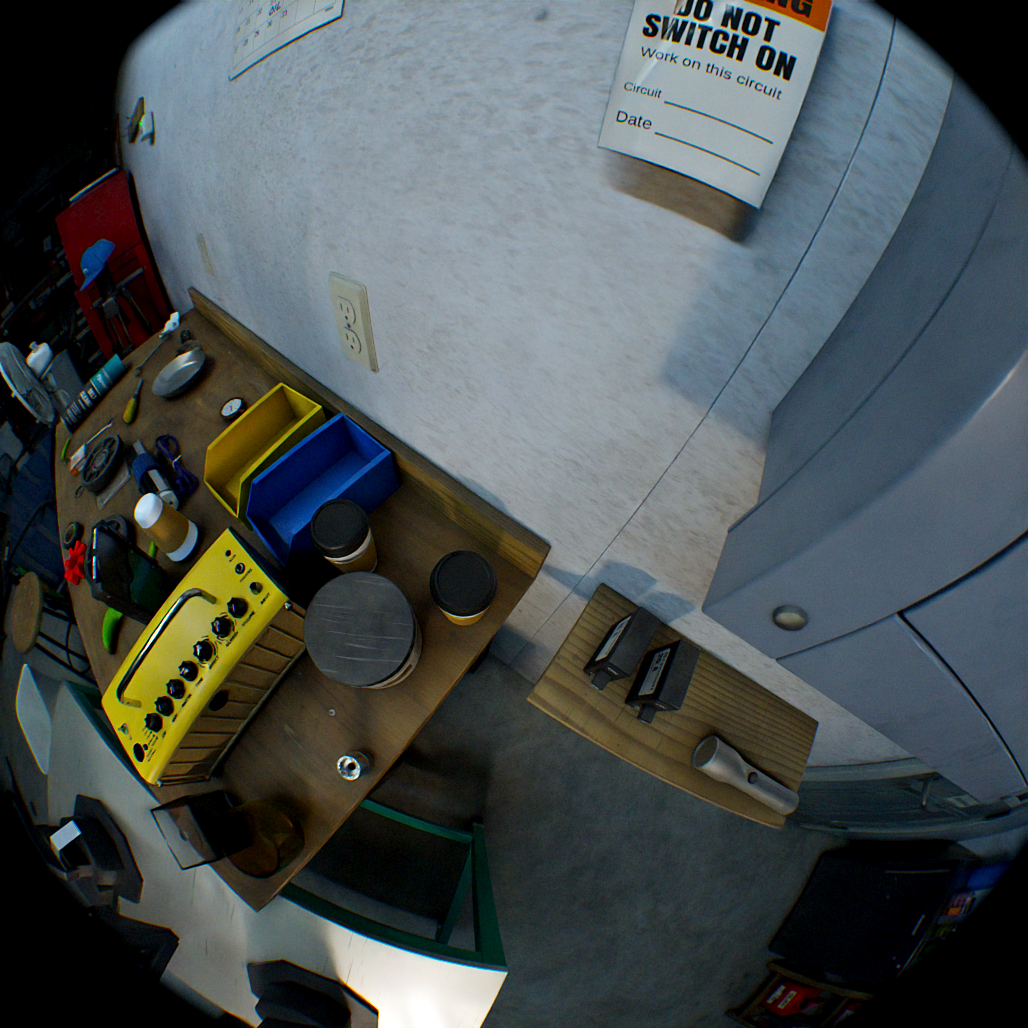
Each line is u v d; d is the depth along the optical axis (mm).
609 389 226
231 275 449
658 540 298
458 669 378
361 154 177
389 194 197
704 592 306
